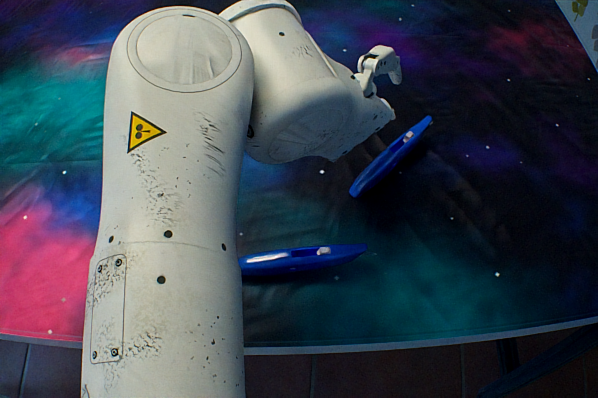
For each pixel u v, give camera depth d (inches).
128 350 7.38
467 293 20.72
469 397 47.43
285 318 20.15
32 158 24.61
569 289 20.66
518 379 38.05
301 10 31.36
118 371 7.23
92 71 28.27
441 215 22.91
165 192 8.87
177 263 8.28
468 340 20.38
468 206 23.20
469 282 21.01
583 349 28.59
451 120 26.22
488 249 21.91
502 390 41.11
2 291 20.30
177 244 8.46
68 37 30.26
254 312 20.28
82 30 30.61
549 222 22.69
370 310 20.35
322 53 13.69
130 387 7.07
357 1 32.06
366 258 21.69
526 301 20.43
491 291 20.75
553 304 20.29
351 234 22.35
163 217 8.67
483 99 27.19
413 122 26.07
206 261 8.62
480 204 23.26
